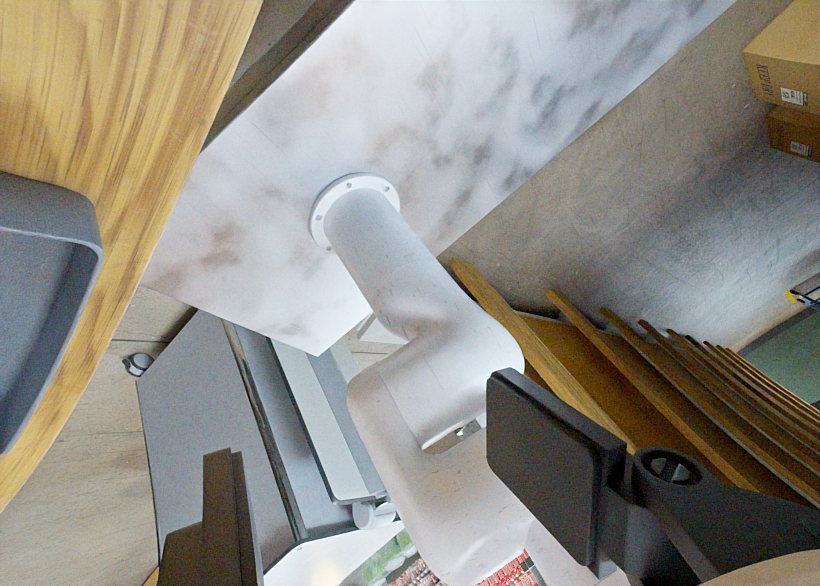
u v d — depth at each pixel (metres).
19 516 1.812
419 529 0.337
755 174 2.938
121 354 1.478
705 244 3.437
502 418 0.117
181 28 0.257
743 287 4.916
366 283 0.487
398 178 0.583
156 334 1.487
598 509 0.093
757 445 2.684
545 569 0.336
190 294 0.554
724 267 4.084
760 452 2.673
